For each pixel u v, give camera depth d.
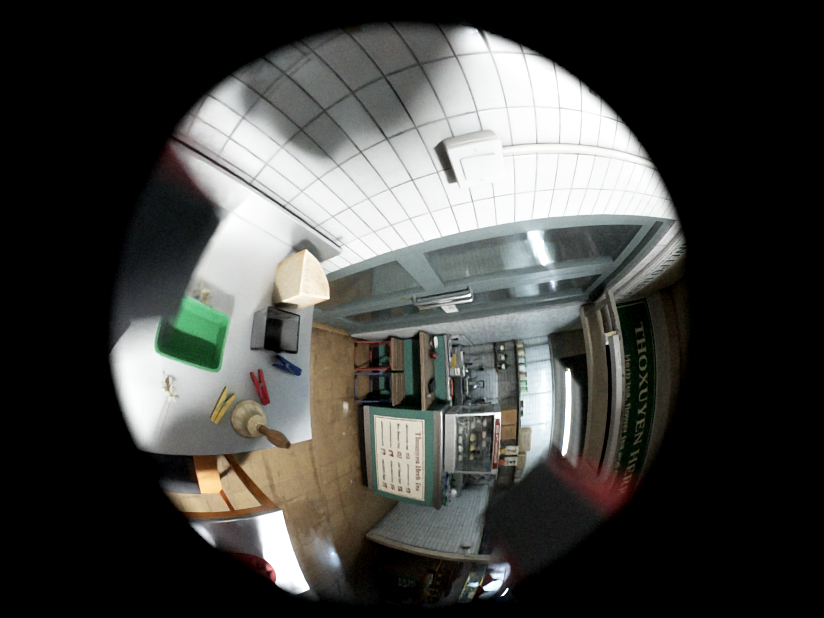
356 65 0.088
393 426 1.544
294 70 0.069
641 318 0.688
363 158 0.253
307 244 0.432
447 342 1.836
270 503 0.231
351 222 0.416
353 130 0.197
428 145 0.231
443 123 0.188
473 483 2.309
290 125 0.161
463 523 1.378
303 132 0.181
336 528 1.010
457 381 2.585
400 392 1.751
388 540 1.179
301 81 0.092
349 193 0.330
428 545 1.062
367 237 0.476
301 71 0.075
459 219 0.410
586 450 0.745
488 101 0.134
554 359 2.258
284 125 0.157
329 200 0.341
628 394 0.646
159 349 0.117
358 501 1.399
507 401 2.509
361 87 0.125
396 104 0.158
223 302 0.263
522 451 2.021
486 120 0.169
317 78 0.096
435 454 1.324
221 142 0.128
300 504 0.867
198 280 0.212
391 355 1.724
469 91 0.125
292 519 0.733
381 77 0.112
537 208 0.334
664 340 0.492
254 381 0.293
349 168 0.271
